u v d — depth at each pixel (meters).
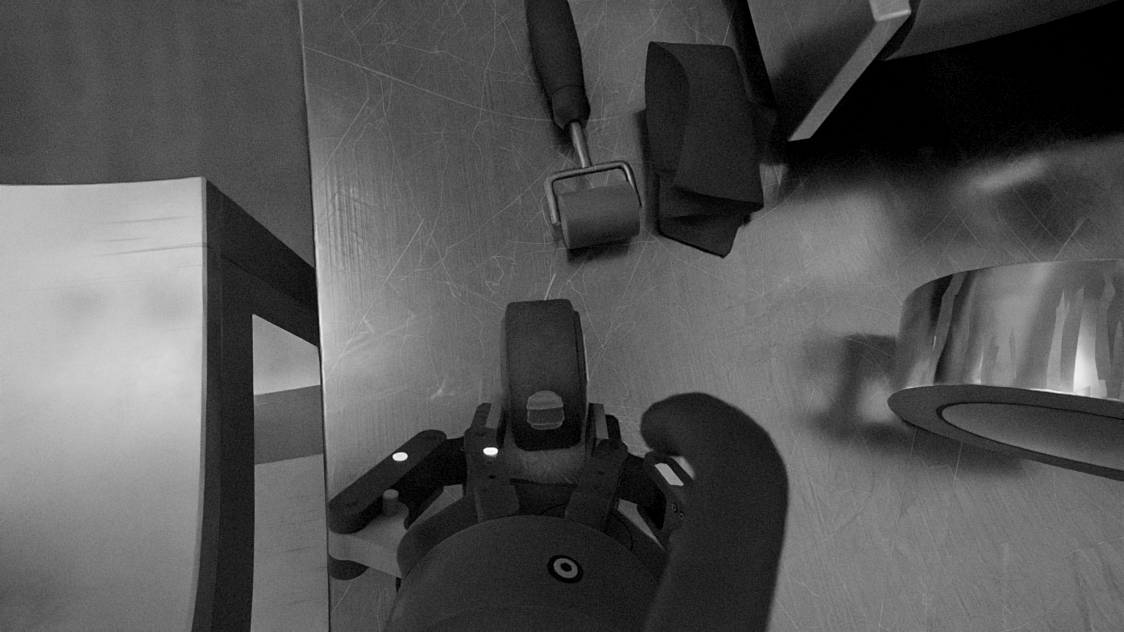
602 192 0.310
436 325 0.318
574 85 0.333
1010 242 0.338
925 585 0.288
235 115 1.254
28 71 1.260
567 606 0.118
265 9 1.327
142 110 1.250
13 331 0.293
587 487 0.194
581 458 0.300
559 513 0.189
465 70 0.363
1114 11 0.375
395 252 0.329
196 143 1.234
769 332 0.321
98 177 1.206
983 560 0.293
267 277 0.374
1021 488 0.302
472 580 0.125
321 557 0.726
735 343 0.319
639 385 0.311
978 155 0.353
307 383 1.103
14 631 0.262
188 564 0.266
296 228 1.187
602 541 0.142
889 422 0.309
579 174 0.327
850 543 0.292
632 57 0.368
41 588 0.265
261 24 1.316
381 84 0.359
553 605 0.117
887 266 0.333
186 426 0.282
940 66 0.369
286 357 1.115
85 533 0.270
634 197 0.308
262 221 1.190
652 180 0.345
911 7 0.250
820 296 0.327
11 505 0.273
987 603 0.288
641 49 0.369
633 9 0.378
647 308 0.323
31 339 0.292
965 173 0.350
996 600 0.288
